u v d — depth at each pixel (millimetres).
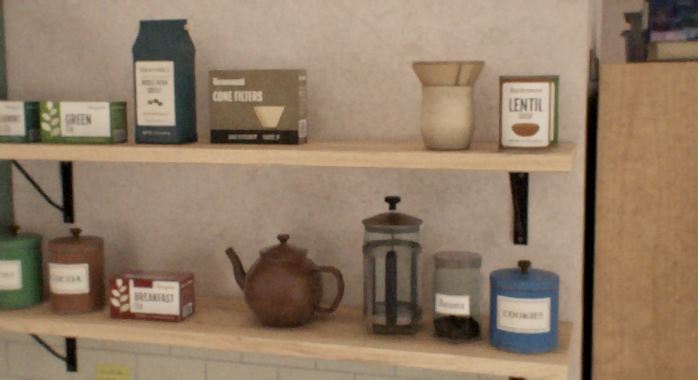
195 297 1672
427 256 1559
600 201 1543
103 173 1733
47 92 1751
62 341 1788
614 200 1536
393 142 1514
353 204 1589
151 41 1495
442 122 1326
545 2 1457
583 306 1710
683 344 1527
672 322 1529
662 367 1541
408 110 1542
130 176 1716
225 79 1488
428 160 1294
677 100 1490
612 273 1549
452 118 1324
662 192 1512
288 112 1465
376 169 1570
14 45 1762
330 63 1575
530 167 1252
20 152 1498
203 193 1674
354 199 1588
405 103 1542
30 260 1608
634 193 1525
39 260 1629
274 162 1365
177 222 1697
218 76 1490
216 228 1674
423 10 1517
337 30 1565
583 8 1441
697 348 1522
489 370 1300
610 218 1541
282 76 1461
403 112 1545
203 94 1653
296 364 1643
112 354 1757
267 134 1478
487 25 1488
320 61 1580
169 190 1695
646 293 1536
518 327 1318
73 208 1754
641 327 1545
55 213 1774
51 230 1781
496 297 1340
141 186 1711
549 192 1486
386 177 1566
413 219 1419
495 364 1296
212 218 1674
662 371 1542
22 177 1788
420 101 1534
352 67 1564
